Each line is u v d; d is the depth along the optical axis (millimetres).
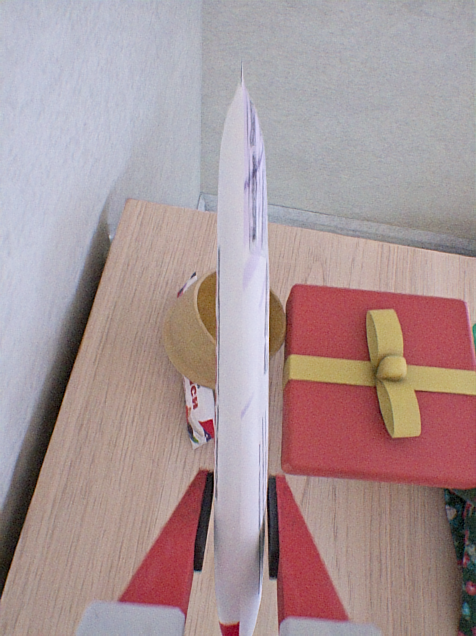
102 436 428
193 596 383
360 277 514
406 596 394
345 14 903
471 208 1301
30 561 385
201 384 400
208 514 130
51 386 472
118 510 404
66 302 473
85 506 404
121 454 423
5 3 286
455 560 407
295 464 332
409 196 1296
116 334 468
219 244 129
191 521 123
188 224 526
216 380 133
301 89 1058
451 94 1014
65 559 387
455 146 1130
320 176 1281
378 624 384
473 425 353
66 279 463
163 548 113
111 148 530
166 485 415
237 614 120
